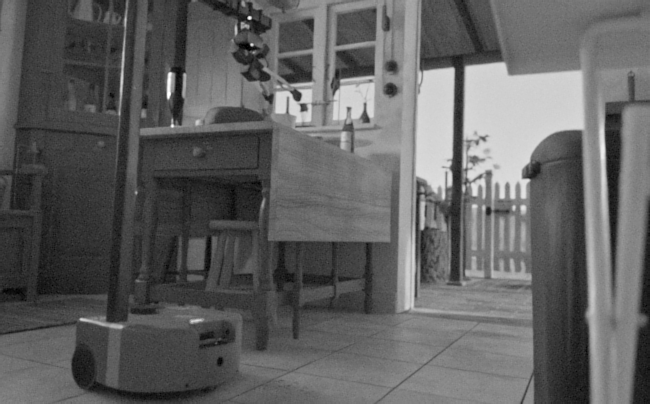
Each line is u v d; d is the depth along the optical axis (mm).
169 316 1369
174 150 1946
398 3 2850
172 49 3298
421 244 4738
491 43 4602
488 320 2607
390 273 2739
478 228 5832
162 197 2143
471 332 2248
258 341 1741
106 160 3129
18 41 3073
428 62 4798
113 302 1254
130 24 1308
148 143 2006
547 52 962
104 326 1239
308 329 2160
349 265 2838
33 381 1306
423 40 4622
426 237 4732
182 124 3308
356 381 1420
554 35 882
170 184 2184
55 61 3067
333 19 3224
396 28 2841
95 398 1200
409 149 2912
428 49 4794
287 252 3002
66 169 3061
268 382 1381
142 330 1189
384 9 2812
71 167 3065
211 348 1245
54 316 2231
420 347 1895
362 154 2860
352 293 2800
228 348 1292
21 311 2320
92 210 3089
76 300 2732
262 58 1788
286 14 3369
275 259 3032
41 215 2706
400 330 2221
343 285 2399
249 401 1221
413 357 1732
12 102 3043
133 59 1298
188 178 2204
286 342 1889
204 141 1892
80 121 3094
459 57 4684
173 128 1894
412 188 2953
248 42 1640
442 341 2023
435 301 3309
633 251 539
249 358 1634
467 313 2824
